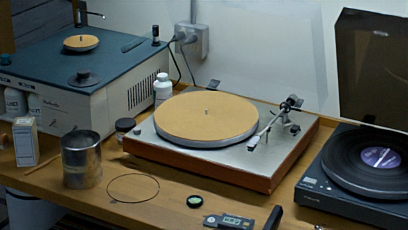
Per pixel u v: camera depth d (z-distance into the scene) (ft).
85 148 5.196
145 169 5.633
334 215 5.106
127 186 5.391
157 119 5.816
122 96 6.127
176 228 4.904
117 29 7.336
